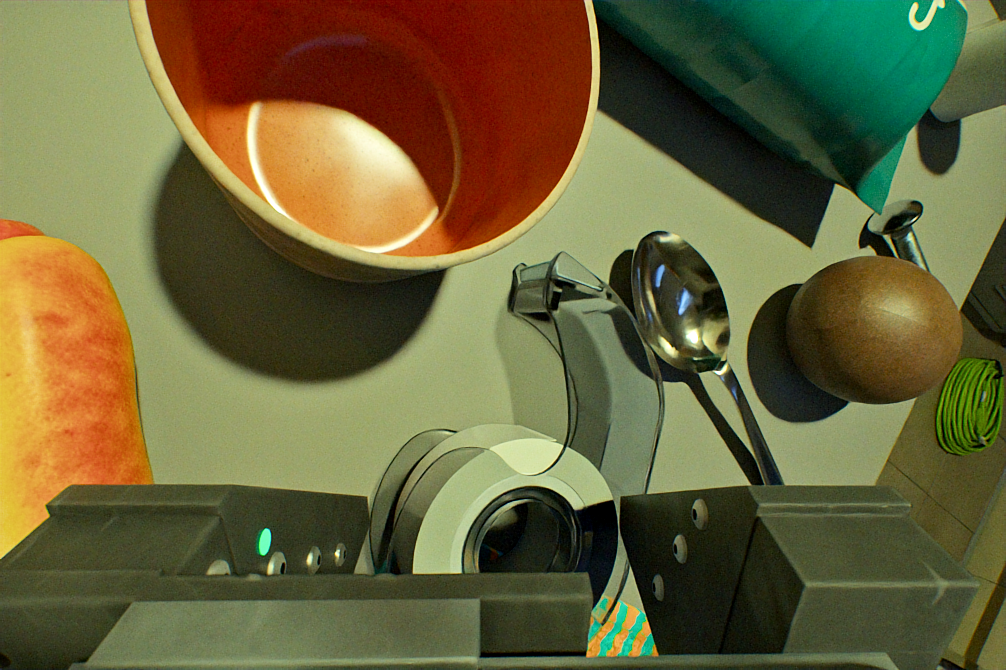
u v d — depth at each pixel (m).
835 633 0.075
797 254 0.241
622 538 0.170
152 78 0.079
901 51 0.160
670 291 0.213
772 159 0.228
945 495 1.585
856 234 0.254
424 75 0.167
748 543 0.086
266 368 0.162
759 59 0.163
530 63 0.129
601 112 0.195
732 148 0.219
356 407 0.174
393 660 0.055
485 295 0.186
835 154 0.190
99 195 0.141
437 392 0.184
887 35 0.157
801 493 0.085
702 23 0.156
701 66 0.172
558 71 0.118
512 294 0.190
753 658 0.063
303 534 0.113
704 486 0.236
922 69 0.165
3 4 0.130
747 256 0.230
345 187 0.163
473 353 0.187
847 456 0.271
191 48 0.114
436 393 0.184
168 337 0.151
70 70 0.136
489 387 0.191
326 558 0.129
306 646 0.056
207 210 0.151
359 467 0.177
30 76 0.133
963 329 1.521
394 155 0.168
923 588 0.072
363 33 0.159
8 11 0.130
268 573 0.096
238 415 0.161
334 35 0.156
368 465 0.178
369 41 0.160
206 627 0.058
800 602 0.072
